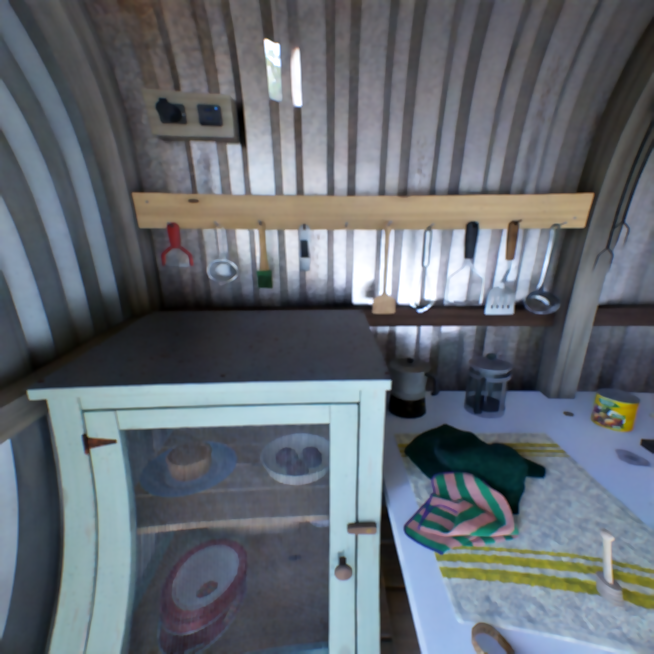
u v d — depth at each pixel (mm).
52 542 824
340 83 978
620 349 1245
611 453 951
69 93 866
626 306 1167
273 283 1124
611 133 970
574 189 1066
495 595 631
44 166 761
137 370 671
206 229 1063
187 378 639
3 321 650
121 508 731
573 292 1075
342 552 792
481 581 645
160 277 1106
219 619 925
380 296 1054
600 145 997
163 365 691
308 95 962
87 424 669
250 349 764
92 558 760
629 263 1172
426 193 1052
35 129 755
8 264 687
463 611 611
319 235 1080
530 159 1034
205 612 833
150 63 952
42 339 744
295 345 786
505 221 1013
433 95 973
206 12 932
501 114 1017
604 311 1148
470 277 1156
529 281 1179
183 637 907
